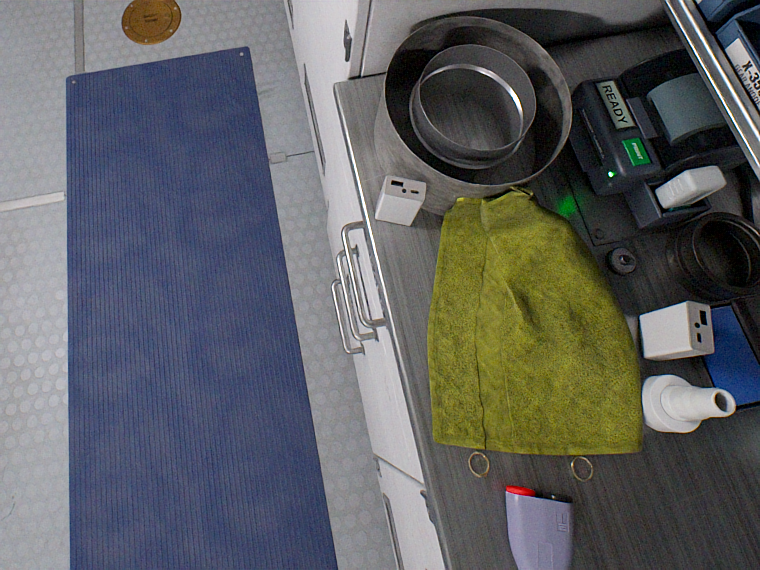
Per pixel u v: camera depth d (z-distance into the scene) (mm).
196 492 1403
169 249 1659
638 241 778
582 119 800
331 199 1334
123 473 1424
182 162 1773
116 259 1649
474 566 631
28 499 1407
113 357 1538
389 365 884
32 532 1378
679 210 736
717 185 687
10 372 1531
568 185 813
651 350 695
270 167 1762
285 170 1757
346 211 1094
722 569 625
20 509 1398
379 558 1342
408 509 940
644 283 754
